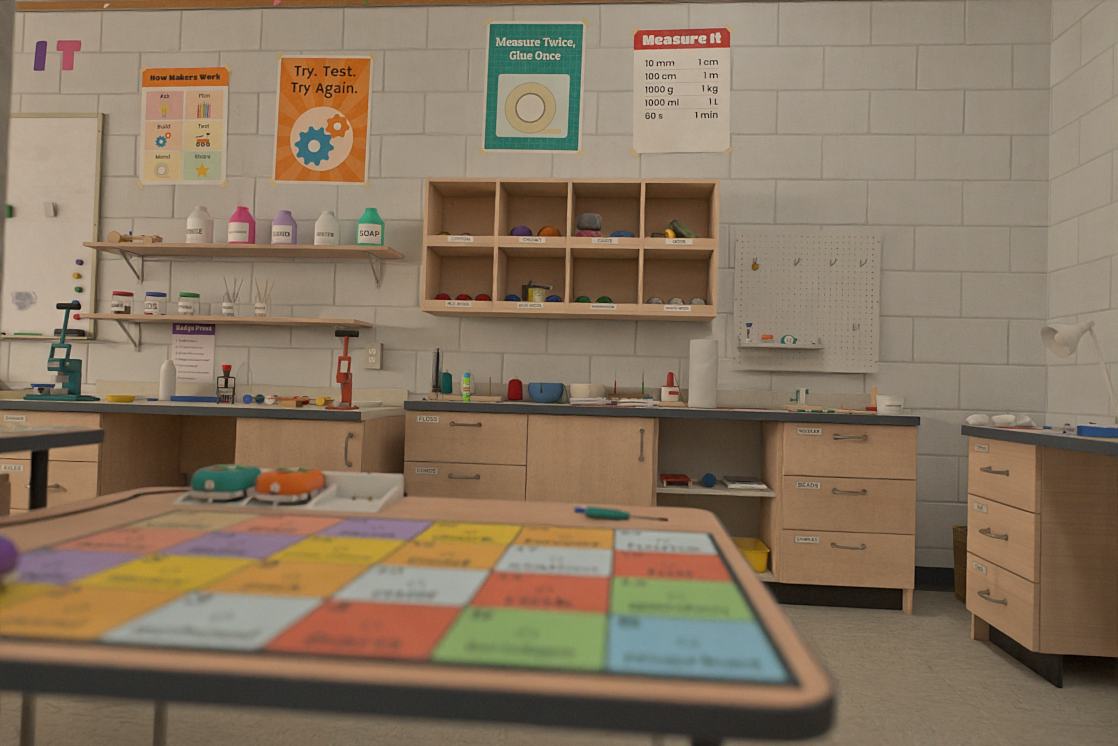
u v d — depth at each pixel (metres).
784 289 3.199
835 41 3.239
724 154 3.264
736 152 3.262
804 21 3.252
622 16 3.318
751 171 3.255
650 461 2.868
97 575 0.845
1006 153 3.169
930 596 3.057
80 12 3.533
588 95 3.321
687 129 3.278
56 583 0.808
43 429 1.420
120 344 3.474
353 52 3.415
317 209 3.411
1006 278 3.156
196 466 3.355
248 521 1.185
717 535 1.194
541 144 3.329
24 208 3.514
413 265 3.368
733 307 3.247
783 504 2.823
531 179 3.079
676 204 3.269
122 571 0.865
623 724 0.560
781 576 2.817
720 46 3.277
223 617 0.710
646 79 3.300
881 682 2.128
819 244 3.191
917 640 2.503
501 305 3.075
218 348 3.433
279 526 1.152
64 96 3.526
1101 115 2.809
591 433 2.889
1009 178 3.166
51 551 0.951
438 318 3.352
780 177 3.244
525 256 3.296
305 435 2.776
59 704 1.839
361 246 3.161
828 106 3.234
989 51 3.185
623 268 3.282
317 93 3.423
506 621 0.722
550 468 2.898
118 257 3.484
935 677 2.177
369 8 3.417
